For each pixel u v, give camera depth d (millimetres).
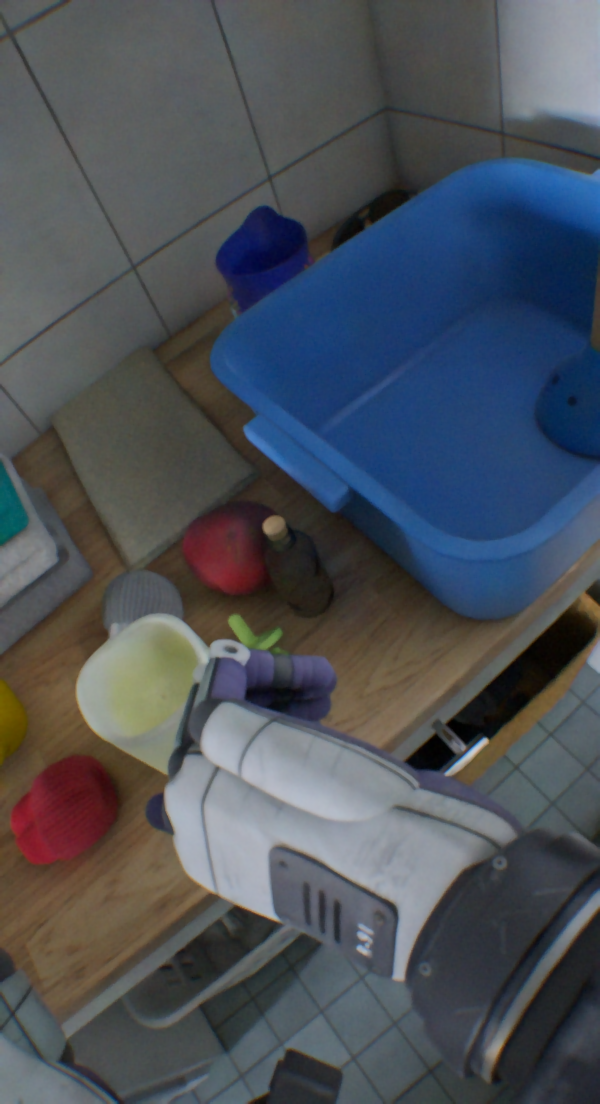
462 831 148
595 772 1176
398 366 600
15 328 636
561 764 1204
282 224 599
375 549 510
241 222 716
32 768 495
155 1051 909
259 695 230
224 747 173
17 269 600
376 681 452
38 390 695
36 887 440
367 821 156
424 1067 999
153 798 257
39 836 413
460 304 601
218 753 174
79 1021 463
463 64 591
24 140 530
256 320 492
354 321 544
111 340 713
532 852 142
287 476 578
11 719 485
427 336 601
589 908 127
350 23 631
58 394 714
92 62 521
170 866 423
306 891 164
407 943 150
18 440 717
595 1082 112
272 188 710
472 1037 121
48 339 666
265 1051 1080
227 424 638
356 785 159
